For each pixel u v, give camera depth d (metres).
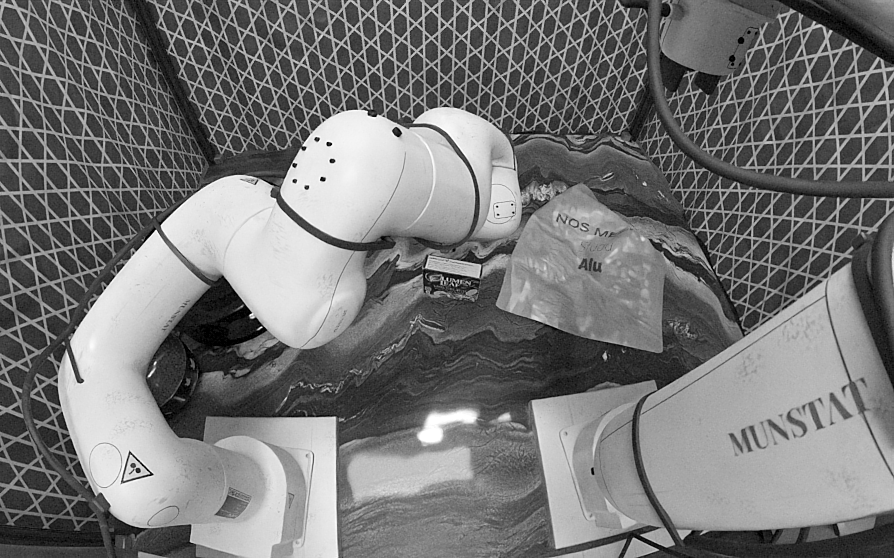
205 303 0.484
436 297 0.594
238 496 0.289
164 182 0.639
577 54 0.667
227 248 0.232
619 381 0.511
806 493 0.071
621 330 0.544
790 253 0.440
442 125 0.294
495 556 0.386
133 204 0.540
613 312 0.563
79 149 0.401
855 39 0.071
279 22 0.566
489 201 0.326
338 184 0.190
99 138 0.436
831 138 0.331
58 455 0.321
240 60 0.613
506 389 0.510
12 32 0.236
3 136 0.259
